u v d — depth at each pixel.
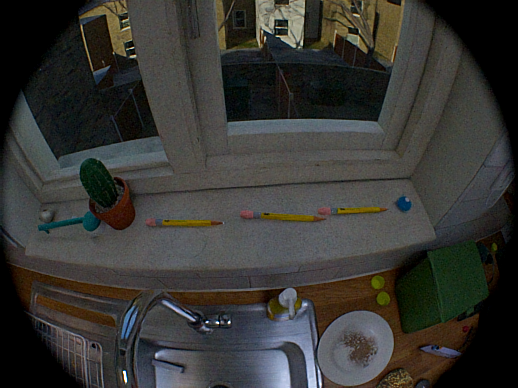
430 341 0.396
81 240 0.398
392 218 0.422
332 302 0.507
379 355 0.400
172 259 0.382
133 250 0.390
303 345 0.445
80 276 0.493
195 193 0.469
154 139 0.602
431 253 0.379
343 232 0.409
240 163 0.430
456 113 0.293
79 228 0.416
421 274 0.400
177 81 0.288
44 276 0.509
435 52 0.245
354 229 0.412
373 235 0.402
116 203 0.379
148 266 0.373
